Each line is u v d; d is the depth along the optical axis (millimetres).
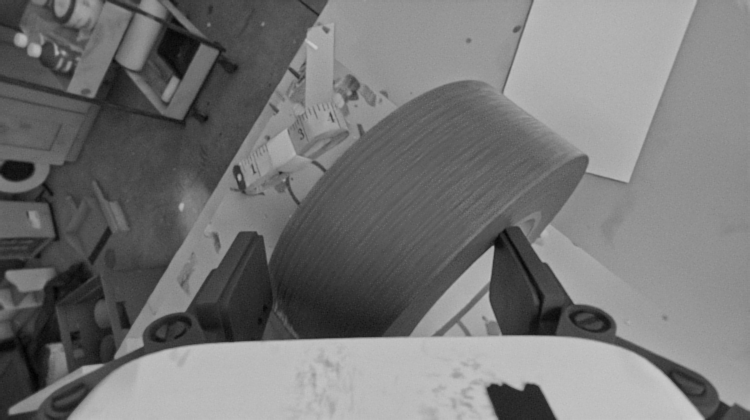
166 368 70
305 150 287
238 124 1560
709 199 197
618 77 215
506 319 131
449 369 69
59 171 2155
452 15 261
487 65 249
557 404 63
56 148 1932
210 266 355
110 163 1942
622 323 212
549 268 131
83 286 1527
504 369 69
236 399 64
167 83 1600
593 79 221
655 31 209
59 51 1169
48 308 2037
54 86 1766
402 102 275
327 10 307
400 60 277
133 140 1864
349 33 297
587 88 222
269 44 1501
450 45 261
